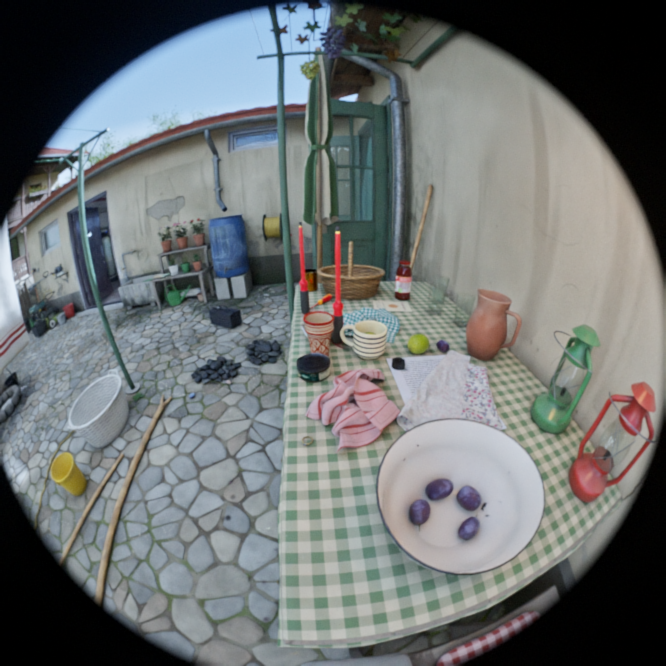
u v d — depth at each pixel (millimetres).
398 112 1145
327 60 1132
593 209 314
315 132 1232
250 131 2744
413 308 1011
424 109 974
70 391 1640
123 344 2399
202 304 3285
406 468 369
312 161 1347
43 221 2486
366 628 182
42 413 1318
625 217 215
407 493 350
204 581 672
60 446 1097
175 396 1686
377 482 286
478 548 246
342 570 265
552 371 563
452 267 1118
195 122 2185
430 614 186
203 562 751
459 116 724
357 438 472
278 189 3165
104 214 5241
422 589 224
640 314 235
